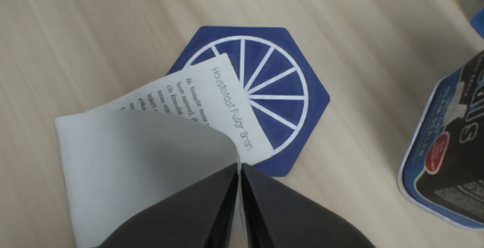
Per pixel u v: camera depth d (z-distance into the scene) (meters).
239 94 0.204
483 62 0.161
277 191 0.109
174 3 0.227
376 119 0.205
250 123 0.200
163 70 0.215
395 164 0.198
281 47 0.213
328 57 0.215
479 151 0.130
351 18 0.222
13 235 0.191
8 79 0.214
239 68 0.210
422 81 0.211
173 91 0.205
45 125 0.206
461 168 0.141
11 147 0.203
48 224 0.192
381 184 0.195
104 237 0.183
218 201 0.101
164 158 0.182
